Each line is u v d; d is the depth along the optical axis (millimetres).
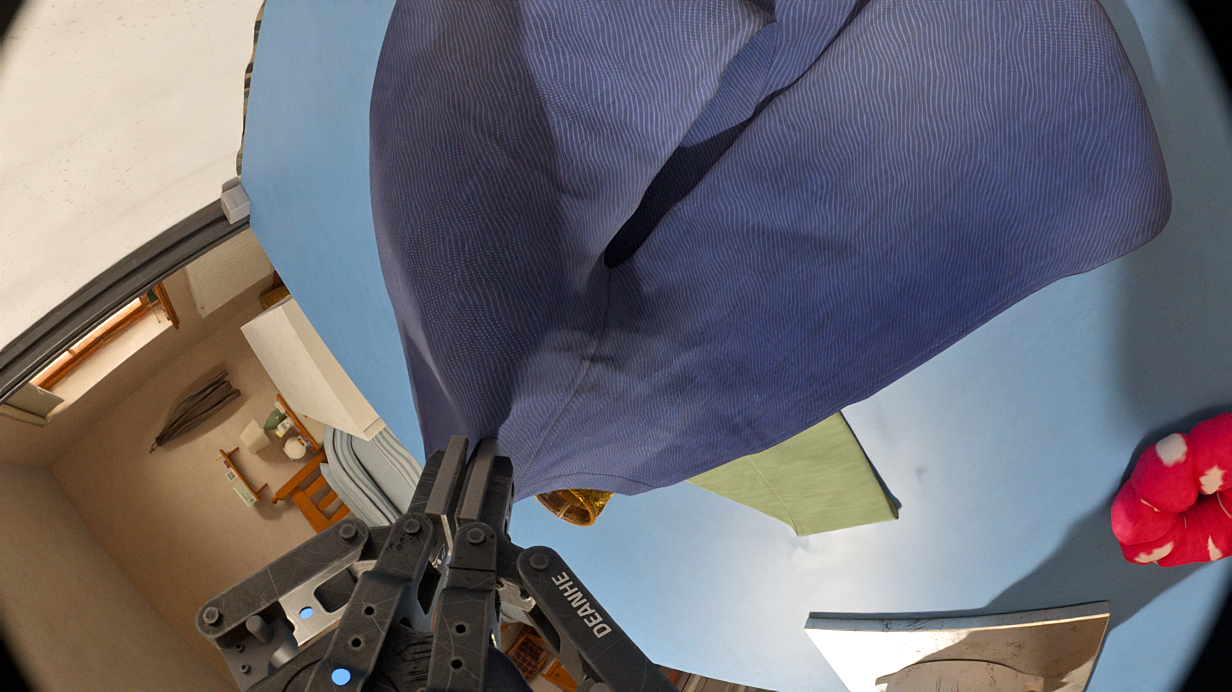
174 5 200
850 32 122
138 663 1176
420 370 189
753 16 109
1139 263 101
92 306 357
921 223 153
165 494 2108
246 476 2571
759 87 150
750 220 191
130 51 199
